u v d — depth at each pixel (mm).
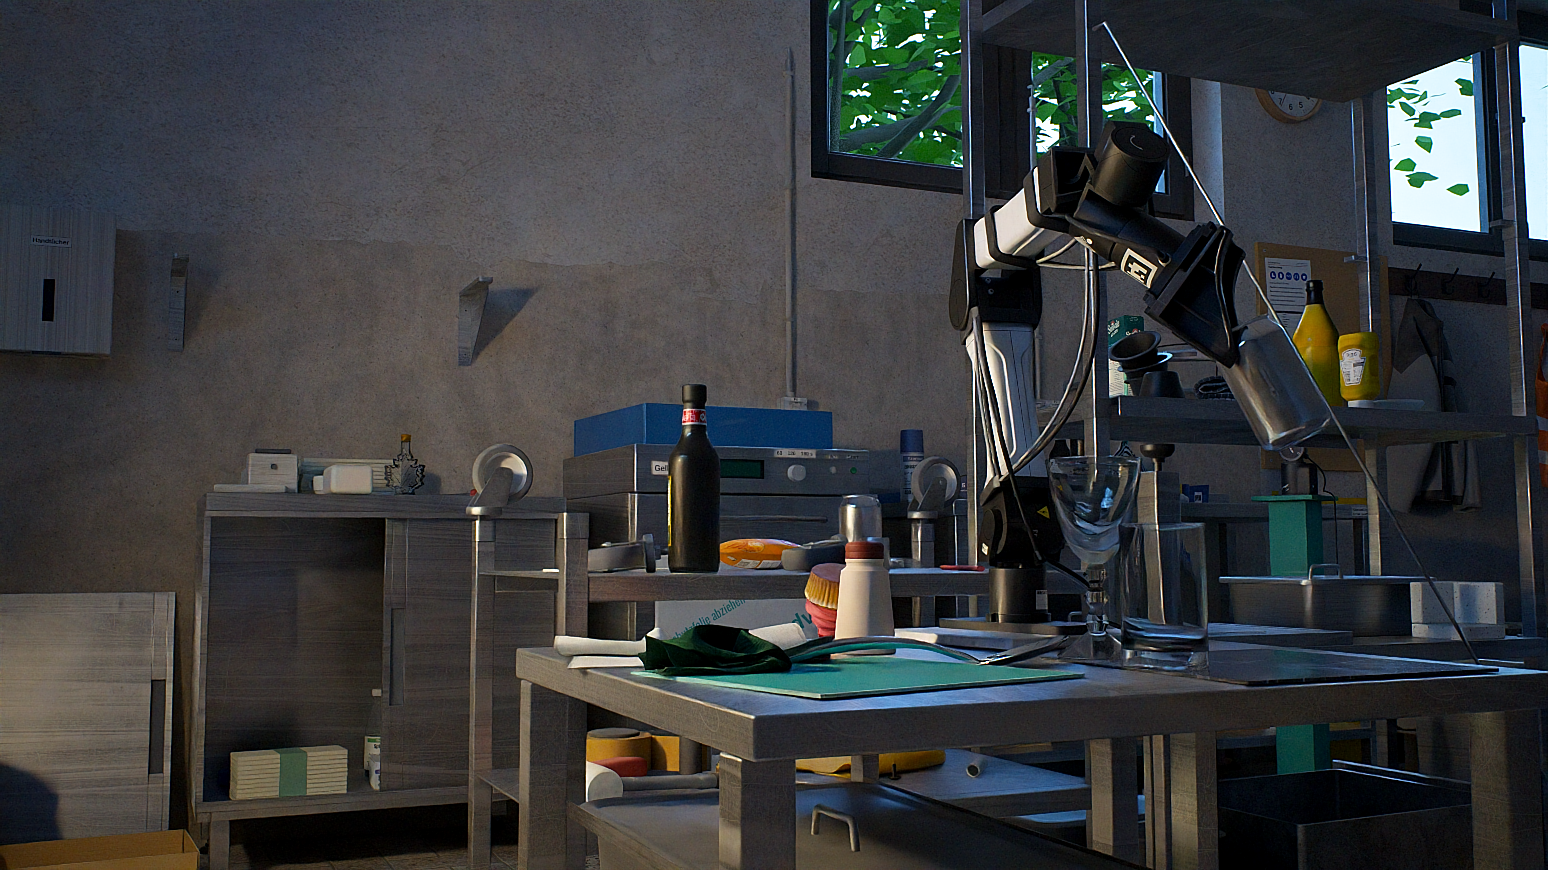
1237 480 4909
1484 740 1222
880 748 938
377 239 3783
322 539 3635
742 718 919
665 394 4078
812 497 3403
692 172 4170
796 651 1260
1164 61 2779
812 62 4512
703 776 1926
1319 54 2742
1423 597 2582
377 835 3636
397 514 3239
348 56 3790
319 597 3621
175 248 3575
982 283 1607
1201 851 1069
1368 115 3000
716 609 3279
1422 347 5107
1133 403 2230
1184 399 2272
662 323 4092
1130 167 1285
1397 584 2635
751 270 4222
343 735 3618
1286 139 5129
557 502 3393
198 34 3640
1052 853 1202
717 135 4212
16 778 3256
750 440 3427
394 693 3253
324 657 3614
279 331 3661
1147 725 1027
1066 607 4004
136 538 3486
